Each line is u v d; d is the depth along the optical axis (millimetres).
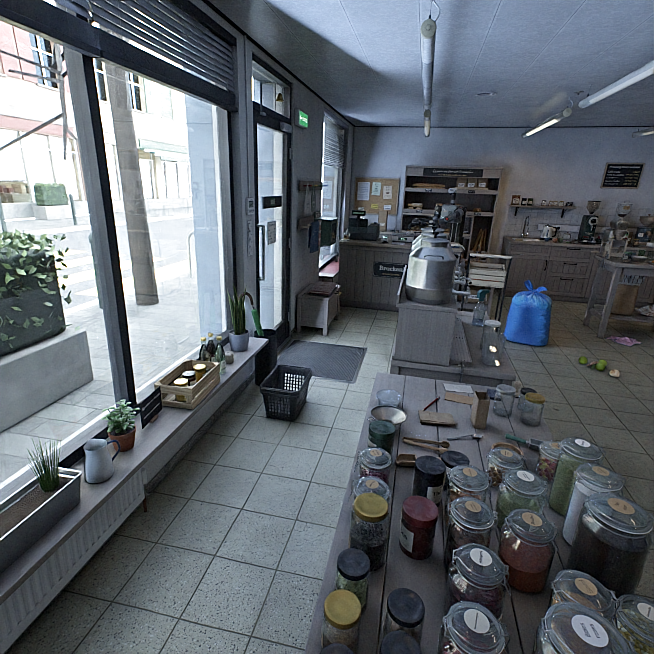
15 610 1485
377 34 2767
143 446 2005
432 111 5499
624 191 6632
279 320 4743
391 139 7108
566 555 1124
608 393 3748
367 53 3169
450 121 6289
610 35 2699
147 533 2095
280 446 2801
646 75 2889
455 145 6930
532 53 3065
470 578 871
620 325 5671
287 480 2489
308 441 2867
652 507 2423
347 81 4051
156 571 1900
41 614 1711
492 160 6881
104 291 2007
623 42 2821
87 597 1782
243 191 3124
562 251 6518
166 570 1906
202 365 2582
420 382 2054
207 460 2638
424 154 7068
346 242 5692
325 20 2566
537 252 6596
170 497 2328
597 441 3023
